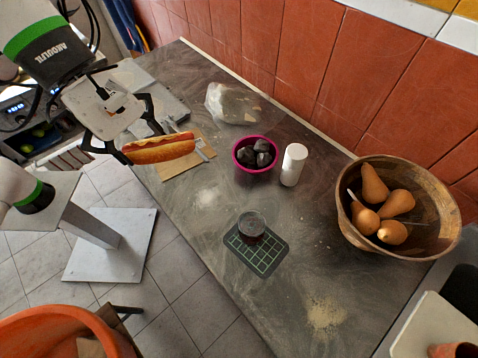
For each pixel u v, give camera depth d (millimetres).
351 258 683
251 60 999
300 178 831
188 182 831
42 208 995
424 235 610
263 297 633
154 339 1327
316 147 904
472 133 555
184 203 787
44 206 998
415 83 582
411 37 535
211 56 1219
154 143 480
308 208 769
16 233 1676
